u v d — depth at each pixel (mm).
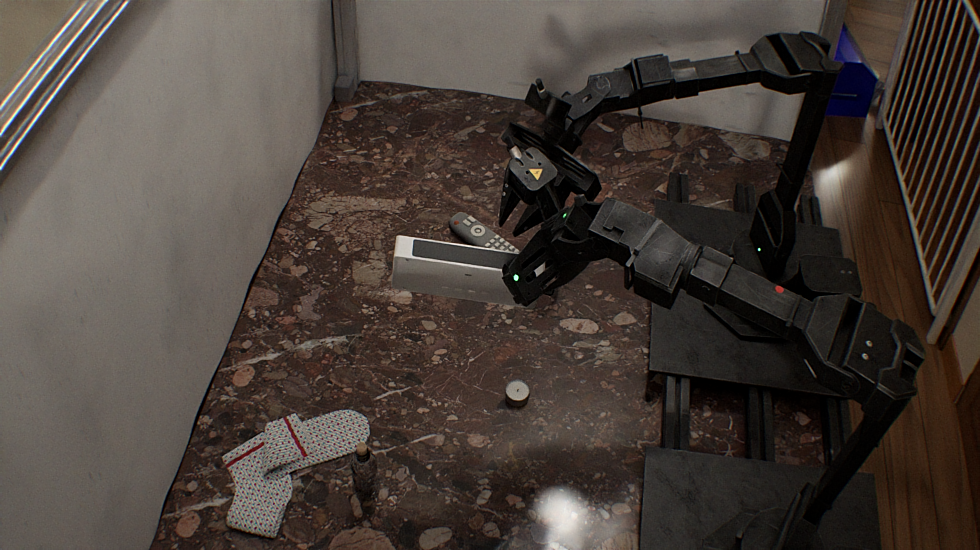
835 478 915
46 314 875
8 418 810
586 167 1107
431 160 1767
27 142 742
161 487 1225
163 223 1160
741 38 1717
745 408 1360
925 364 2364
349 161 1761
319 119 1817
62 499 931
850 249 2677
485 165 1760
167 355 1213
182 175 1196
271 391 1382
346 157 1769
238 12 1314
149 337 1143
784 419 1365
